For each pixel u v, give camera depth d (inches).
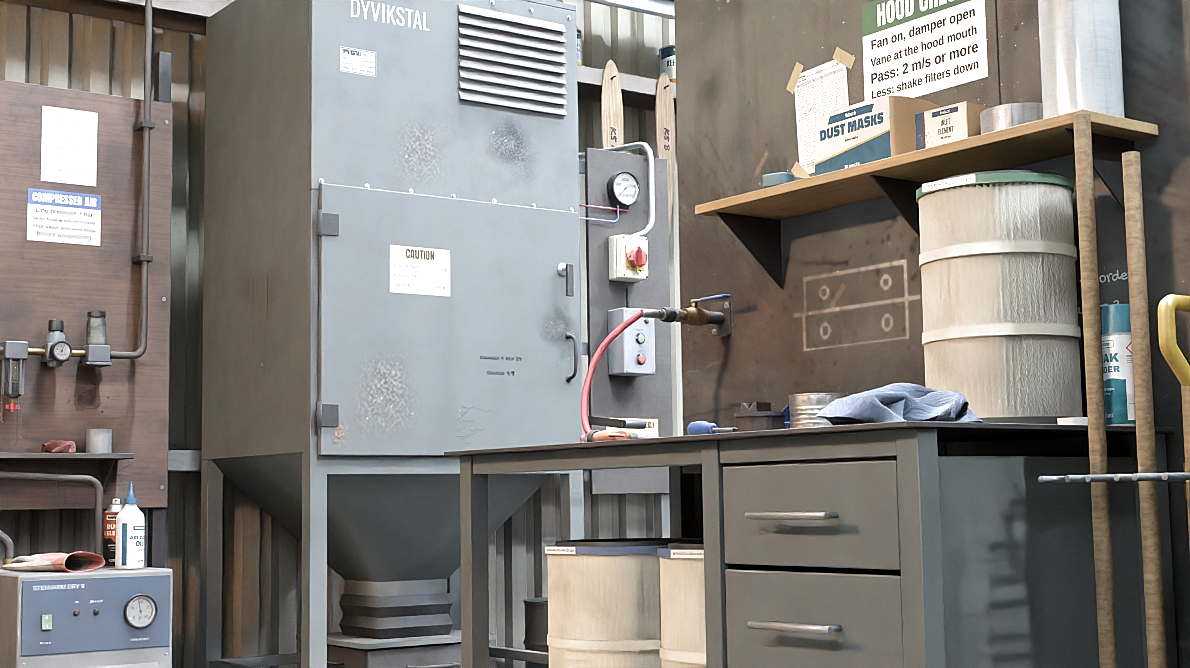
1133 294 85.46
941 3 113.77
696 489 133.58
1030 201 96.71
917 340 114.28
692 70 136.82
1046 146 101.22
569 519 181.78
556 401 181.05
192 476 196.36
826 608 88.93
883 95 117.97
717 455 96.93
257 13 179.88
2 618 158.09
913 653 83.28
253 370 175.86
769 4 129.13
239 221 181.08
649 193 195.30
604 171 192.37
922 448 83.96
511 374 177.78
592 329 189.04
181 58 199.83
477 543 119.87
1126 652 94.51
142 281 182.33
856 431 87.87
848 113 112.05
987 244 96.31
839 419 89.89
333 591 206.22
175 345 195.74
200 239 199.84
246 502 199.25
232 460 181.07
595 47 238.99
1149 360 85.03
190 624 194.46
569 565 116.36
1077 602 92.27
